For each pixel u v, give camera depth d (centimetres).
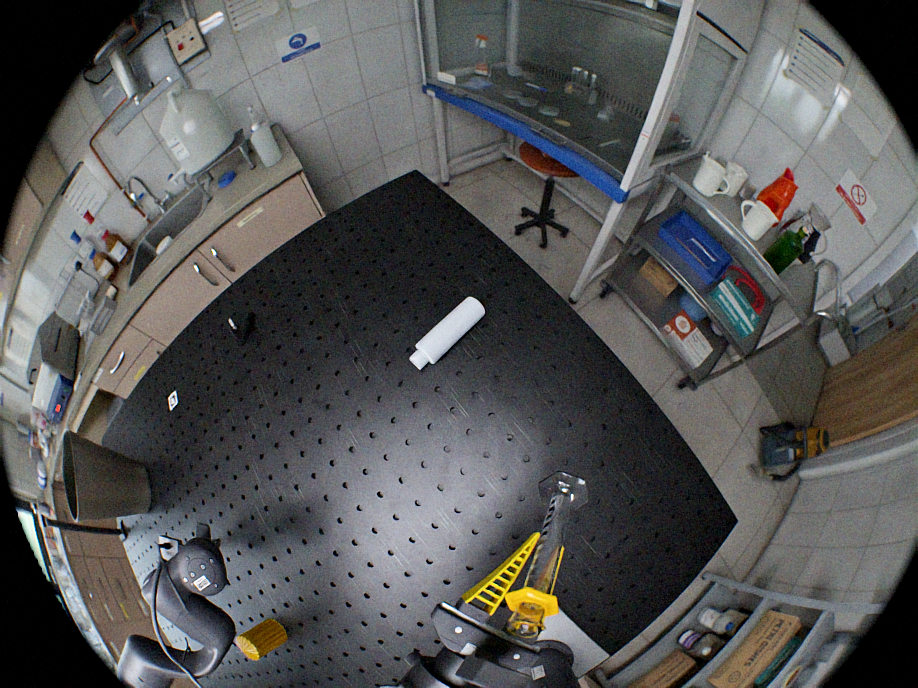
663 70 39.0
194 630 11.8
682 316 121.8
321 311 61.9
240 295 64.9
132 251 67.3
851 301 162.5
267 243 88.8
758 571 81.9
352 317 61.0
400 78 108.9
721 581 78.5
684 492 45.6
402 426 52.4
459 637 18.0
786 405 124.6
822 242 56.8
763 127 53.8
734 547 96.6
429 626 37.8
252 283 66.2
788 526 86.7
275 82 73.1
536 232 171.6
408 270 65.3
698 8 17.7
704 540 41.0
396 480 48.7
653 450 49.4
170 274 64.3
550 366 56.3
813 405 121.9
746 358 82.9
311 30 60.1
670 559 40.5
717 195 72.5
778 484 106.0
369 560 42.8
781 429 119.1
